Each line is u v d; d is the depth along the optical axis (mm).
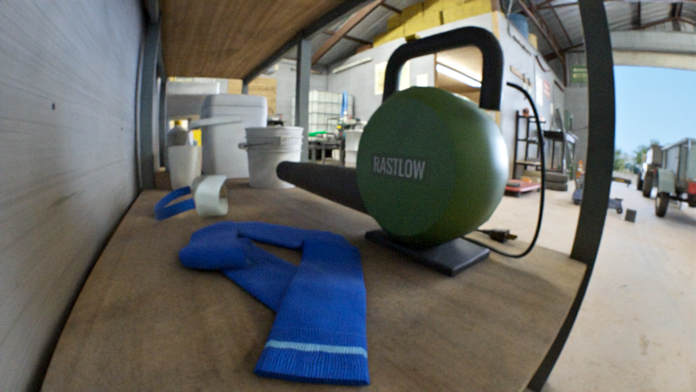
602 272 695
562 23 4081
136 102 717
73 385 92
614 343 360
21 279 109
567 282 239
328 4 746
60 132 199
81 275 233
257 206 593
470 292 246
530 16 3482
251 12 779
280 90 6033
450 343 175
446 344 174
